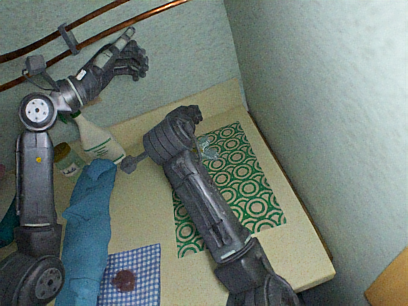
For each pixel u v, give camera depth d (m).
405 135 0.169
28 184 0.368
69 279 0.508
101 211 0.652
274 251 0.466
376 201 0.243
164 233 0.573
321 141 0.349
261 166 0.622
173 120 0.363
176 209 0.610
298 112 0.401
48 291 0.367
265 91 0.565
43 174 0.381
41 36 0.606
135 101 0.801
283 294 0.308
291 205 0.522
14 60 0.633
